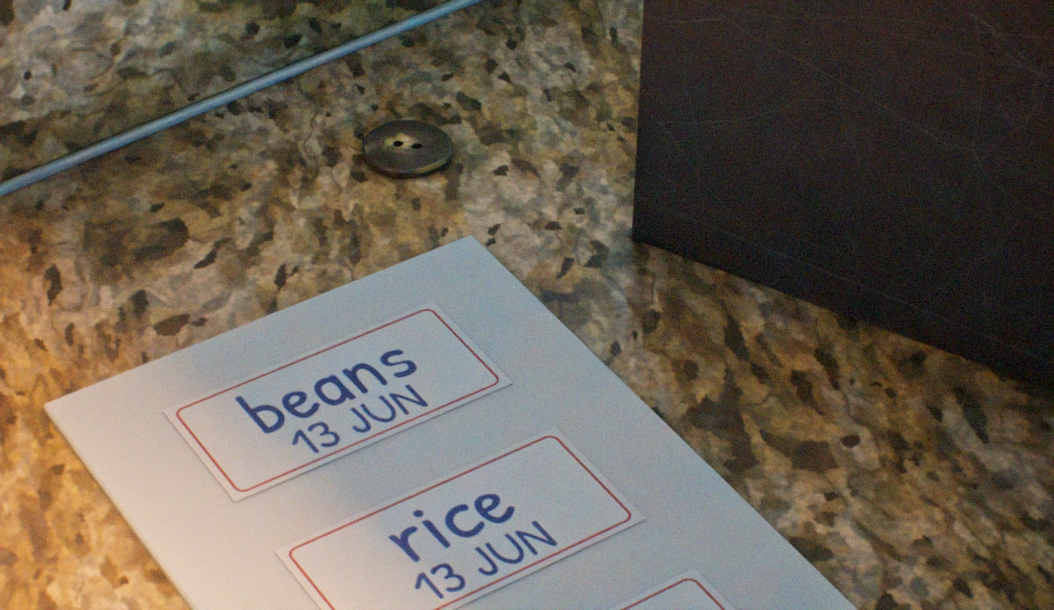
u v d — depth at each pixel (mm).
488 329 482
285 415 461
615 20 574
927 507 447
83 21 509
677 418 465
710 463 456
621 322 487
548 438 457
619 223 513
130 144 533
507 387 469
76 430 458
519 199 519
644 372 476
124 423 460
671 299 493
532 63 559
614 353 480
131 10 516
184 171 526
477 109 545
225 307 490
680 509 443
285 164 528
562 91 550
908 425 464
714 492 447
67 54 511
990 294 466
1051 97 432
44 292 493
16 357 477
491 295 490
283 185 522
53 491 448
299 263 501
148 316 487
